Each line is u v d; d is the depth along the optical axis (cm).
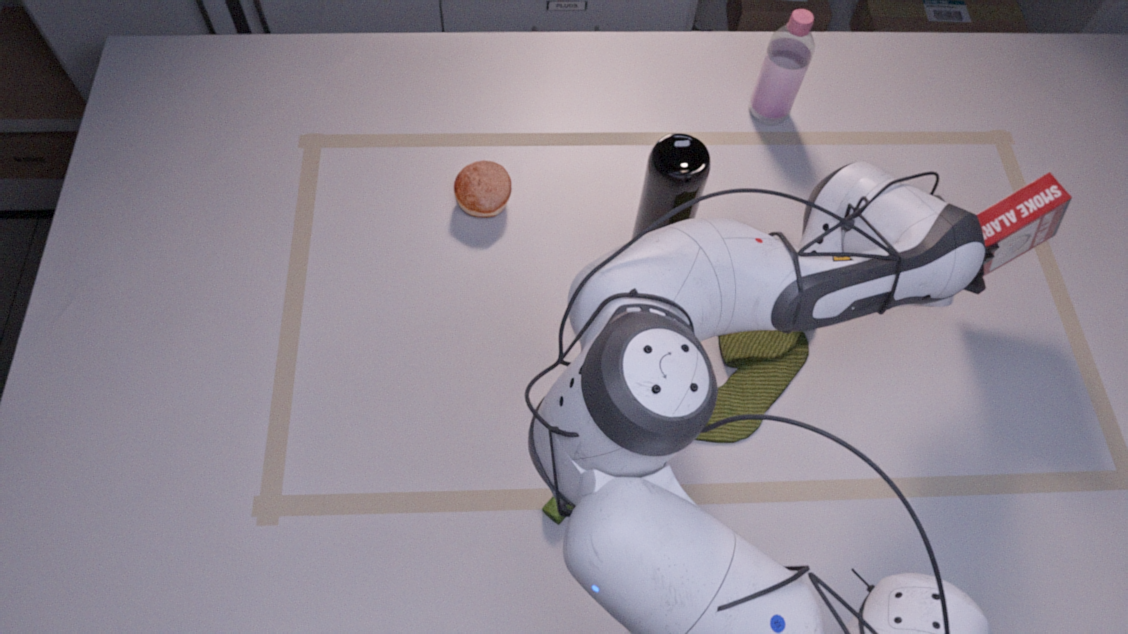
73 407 108.7
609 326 62.1
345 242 122.6
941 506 107.3
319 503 104.1
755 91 133.3
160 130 131.1
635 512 59.6
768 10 179.6
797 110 138.7
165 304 116.5
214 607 97.8
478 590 100.0
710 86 140.4
